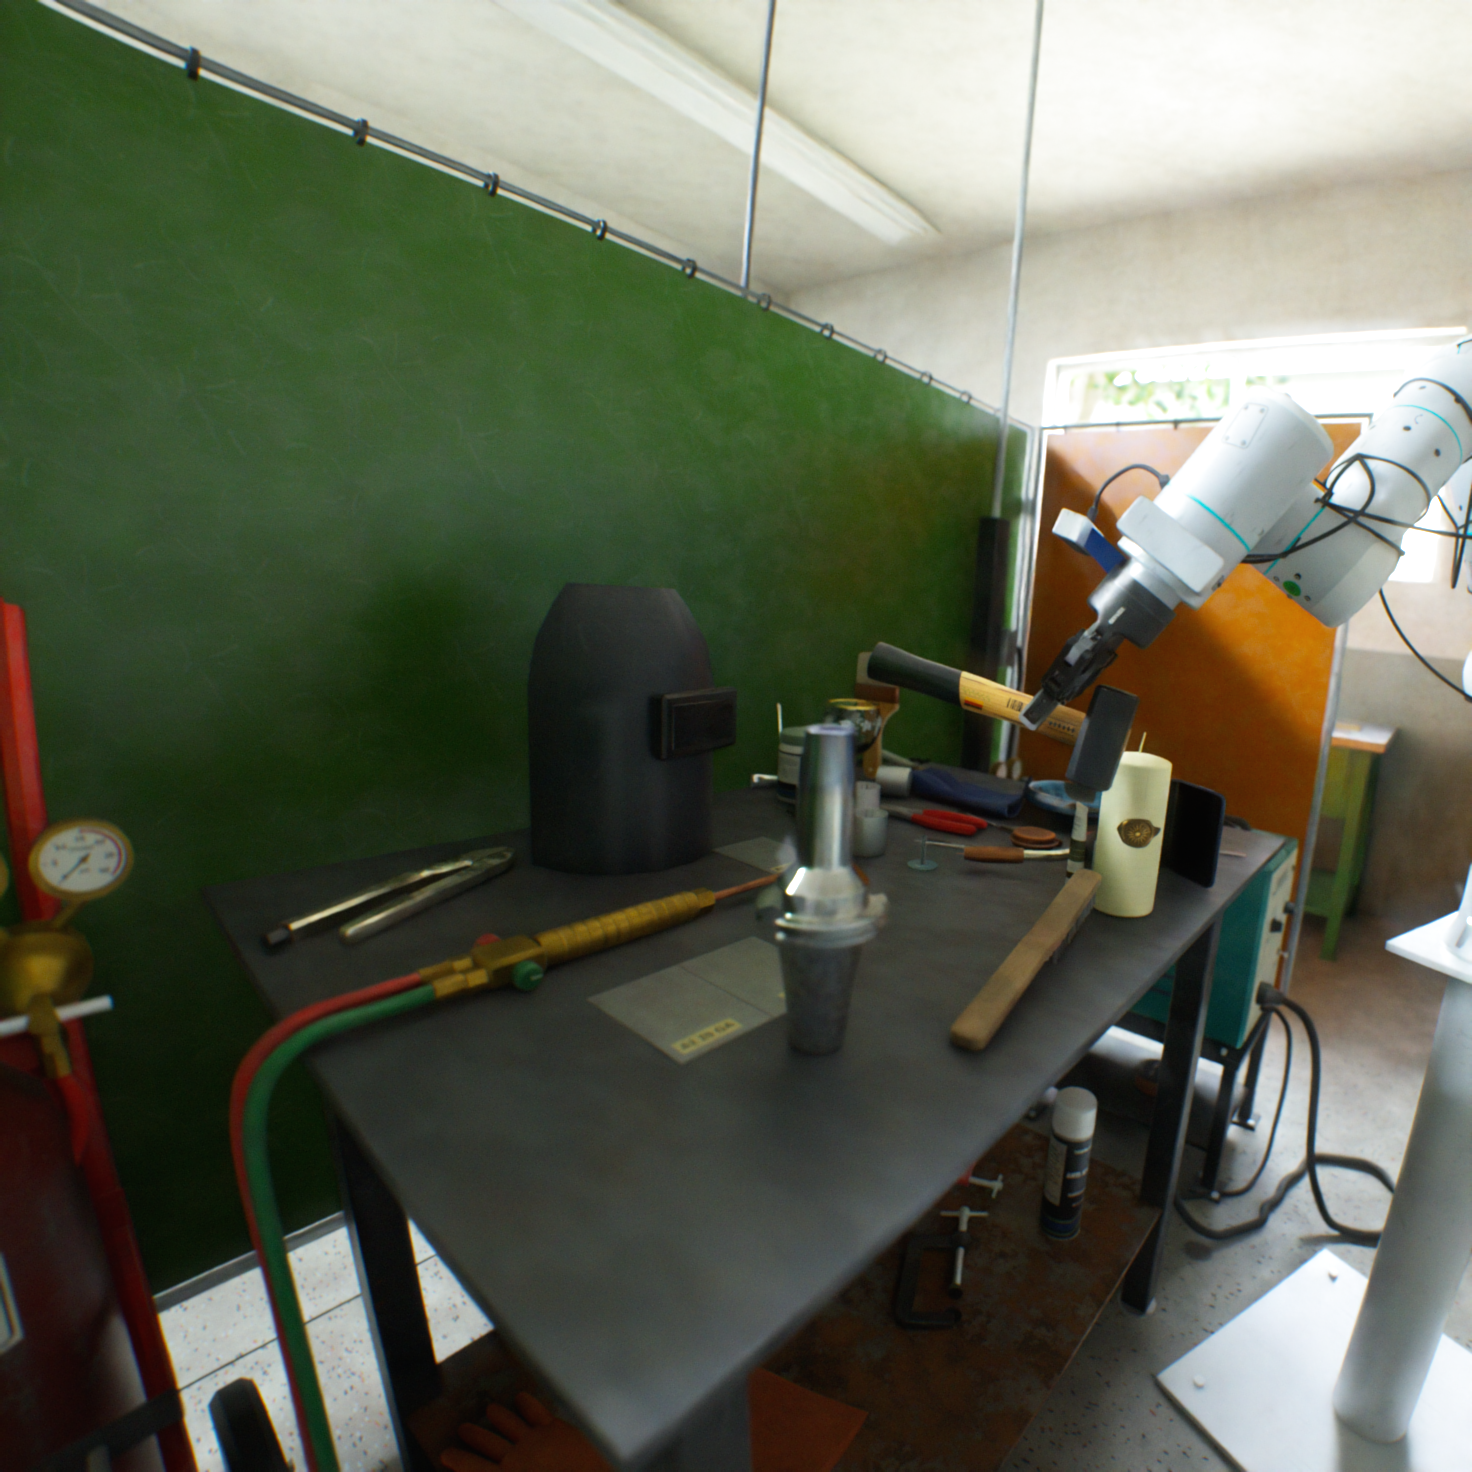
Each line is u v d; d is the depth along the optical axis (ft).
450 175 2.788
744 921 2.314
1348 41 7.346
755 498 4.458
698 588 4.230
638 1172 1.244
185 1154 2.496
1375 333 10.165
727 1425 1.220
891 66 8.563
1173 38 7.687
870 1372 2.868
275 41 7.747
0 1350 1.238
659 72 8.367
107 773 2.219
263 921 1.911
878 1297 3.243
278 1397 2.939
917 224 12.251
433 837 3.221
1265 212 10.734
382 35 7.784
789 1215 1.193
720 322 4.034
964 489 6.203
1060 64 8.322
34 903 1.634
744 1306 1.010
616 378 3.600
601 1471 2.265
